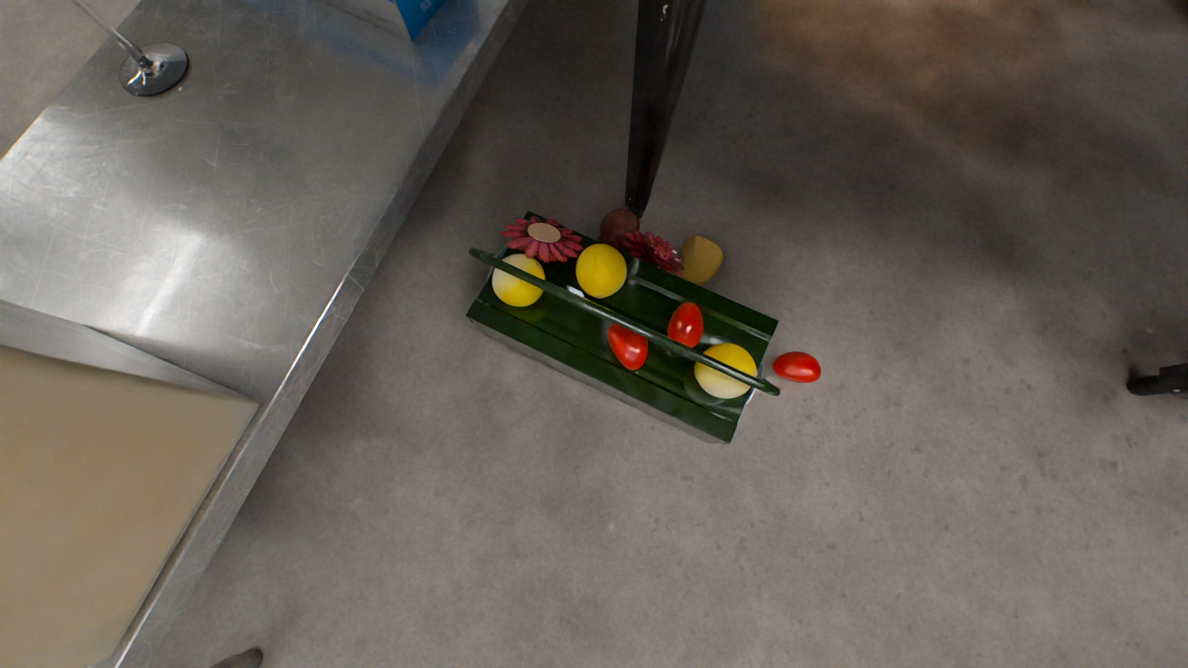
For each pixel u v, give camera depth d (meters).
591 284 0.567
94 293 0.449
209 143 0.498
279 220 0.470
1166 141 0.804
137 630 0.366
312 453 0.666
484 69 0.558
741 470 0.654
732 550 0.625
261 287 0.449
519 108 0.837
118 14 0.912
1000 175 0.788
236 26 0.545
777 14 0.895
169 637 0.601
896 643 0.592
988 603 0.603
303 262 0.456
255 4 0.555
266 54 0.532
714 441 0.612
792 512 0.638
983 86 0.841
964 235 0.756
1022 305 0.720
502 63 0.867
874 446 0.662
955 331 0.709
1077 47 0.865
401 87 0.517
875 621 0.599
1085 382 0.685
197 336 0.435
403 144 0.495
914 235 0.757
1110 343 0.702
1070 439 0.662
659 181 0.791
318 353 0.454
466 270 0.747
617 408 0.681
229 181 0.484
